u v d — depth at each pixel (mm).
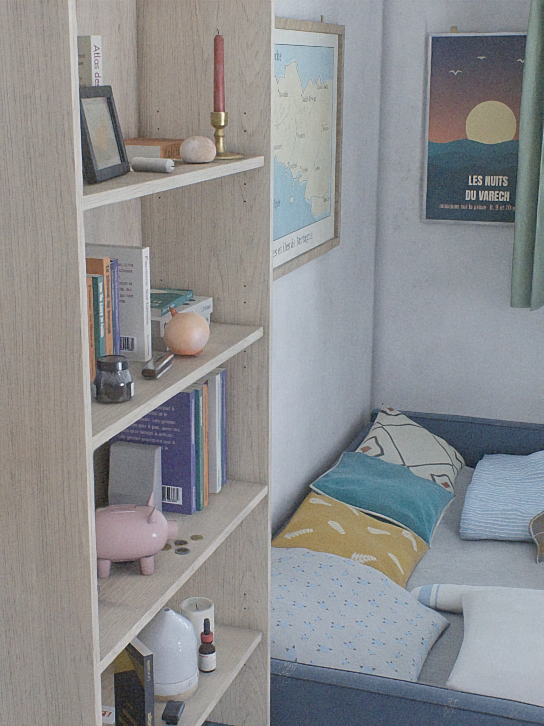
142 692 1825
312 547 3034
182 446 2027
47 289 1409
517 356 4117
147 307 1858
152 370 1759
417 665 2583
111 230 2043
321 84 3299
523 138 3683
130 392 1645
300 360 3370
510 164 3953
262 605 2279
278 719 2394
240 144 2057
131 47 2056
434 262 4133
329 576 2783
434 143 4021
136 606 1709
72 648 1532
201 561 1893
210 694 2061
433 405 4268
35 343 1433
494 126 3940
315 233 3377
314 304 3462
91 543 1487
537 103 3665
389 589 2822
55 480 1475
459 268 4108
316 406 3588
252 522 2240
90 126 1567
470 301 4124
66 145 1352
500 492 3602
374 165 4049
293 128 3081
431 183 4059
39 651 1552
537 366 4102
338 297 3730
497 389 4172
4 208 1400
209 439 2137
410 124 4040
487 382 4178
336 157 3514
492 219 4019
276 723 2397
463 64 3923
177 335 1871
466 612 2784
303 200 3230
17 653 1565
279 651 2510
